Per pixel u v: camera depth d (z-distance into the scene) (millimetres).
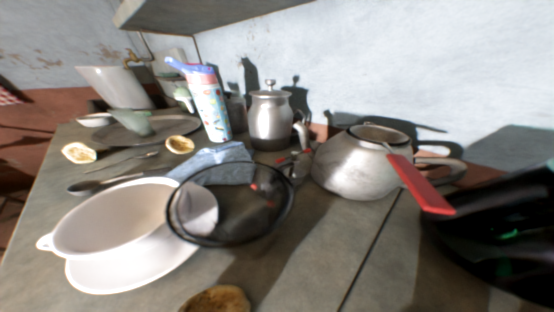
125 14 362
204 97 328
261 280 154
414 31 209
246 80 501
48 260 168
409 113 264
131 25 430
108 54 1057
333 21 262
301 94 389
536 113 182
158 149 392
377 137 239
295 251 178
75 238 139
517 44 166
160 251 169
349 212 226
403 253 177
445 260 171
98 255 116
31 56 877
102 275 145
